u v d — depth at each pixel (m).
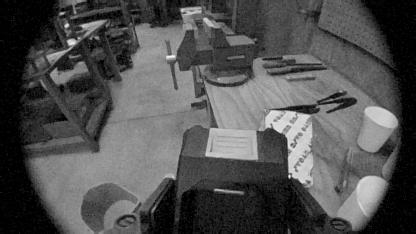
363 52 0.550
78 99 1.617
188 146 0.107
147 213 0.079
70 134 1.408
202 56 0.586
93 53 3.129
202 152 0.103
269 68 0.720
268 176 0.091
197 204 0.095
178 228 0.089
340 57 0.663
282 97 0.562
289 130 0.328
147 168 1.367
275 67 0.710
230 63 0.601
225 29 0.878
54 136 1.384
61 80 2.613
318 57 0.791
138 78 2.497
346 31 0.584
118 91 2.251
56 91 1.043
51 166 1.363
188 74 2.535
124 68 2.679
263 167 0.093
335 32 0.638
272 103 0.539
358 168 0.346
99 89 1.759
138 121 1.793
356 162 0.359
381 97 0.509
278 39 1.110
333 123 0.464
